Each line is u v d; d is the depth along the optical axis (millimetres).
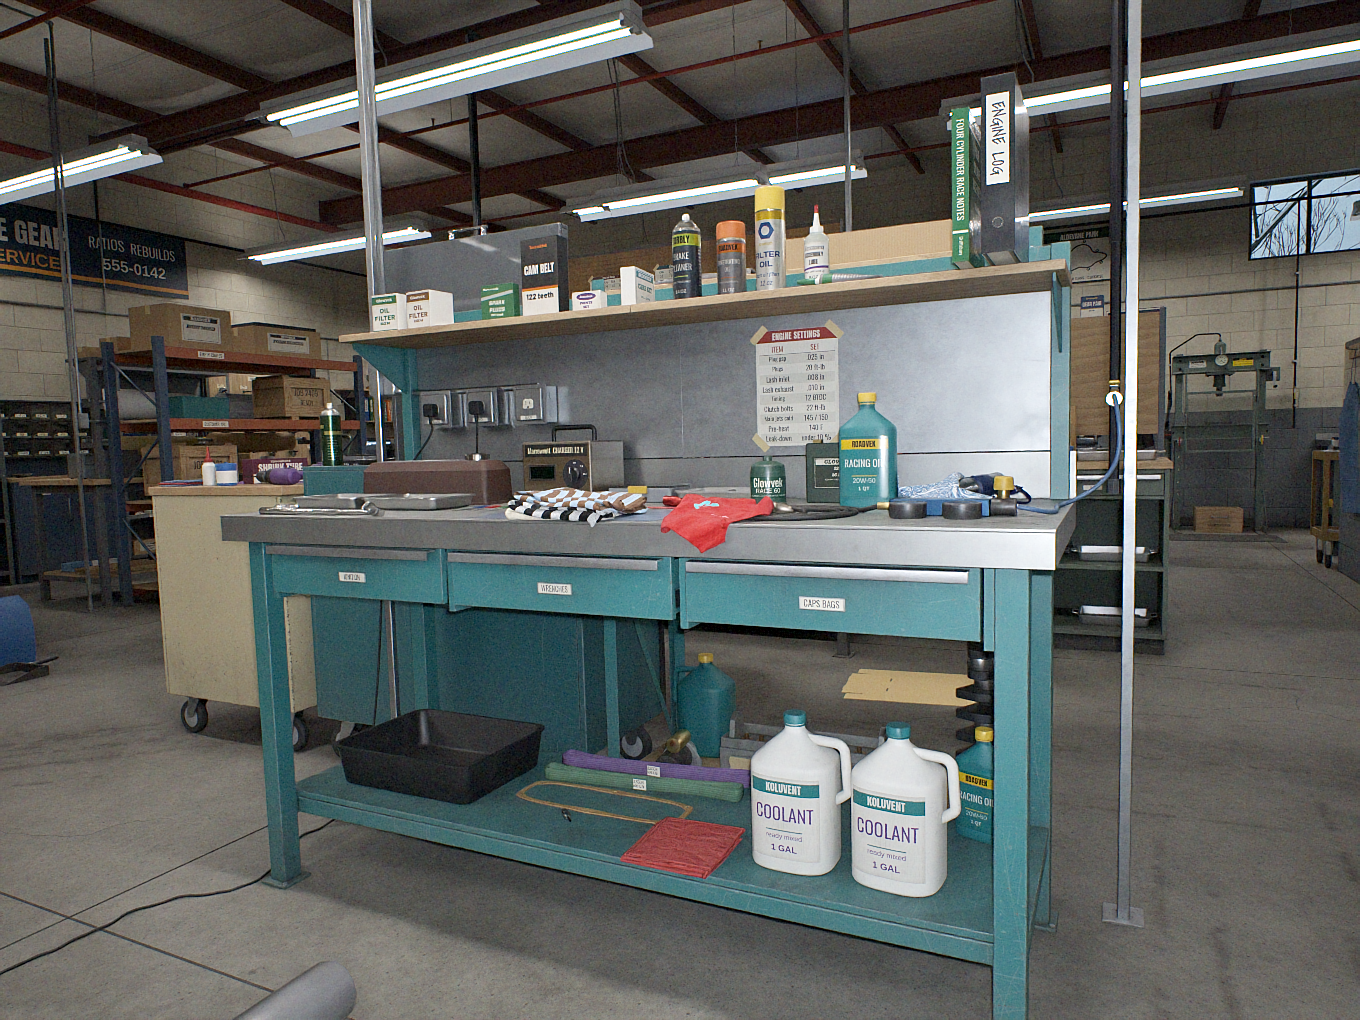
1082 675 3825
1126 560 1834
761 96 8317
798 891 1625
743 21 6820
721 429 2187
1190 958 1753
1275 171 9012
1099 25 7036
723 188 5866
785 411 2109
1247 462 9334
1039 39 7026
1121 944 1809
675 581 1667
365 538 1886
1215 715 3239
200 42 6946
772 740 1736
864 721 3288
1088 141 9733
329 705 2957
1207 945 1796
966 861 1721
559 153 9432
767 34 7059
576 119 8810
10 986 1764
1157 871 2105
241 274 9985
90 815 2607
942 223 1982
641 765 2215
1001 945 1410
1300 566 6636
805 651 4402
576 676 2510
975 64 7720
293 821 2171
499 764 2142
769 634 4811
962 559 1349
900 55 7508
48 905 2084
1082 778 2686
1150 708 3343
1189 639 4423
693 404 2214
